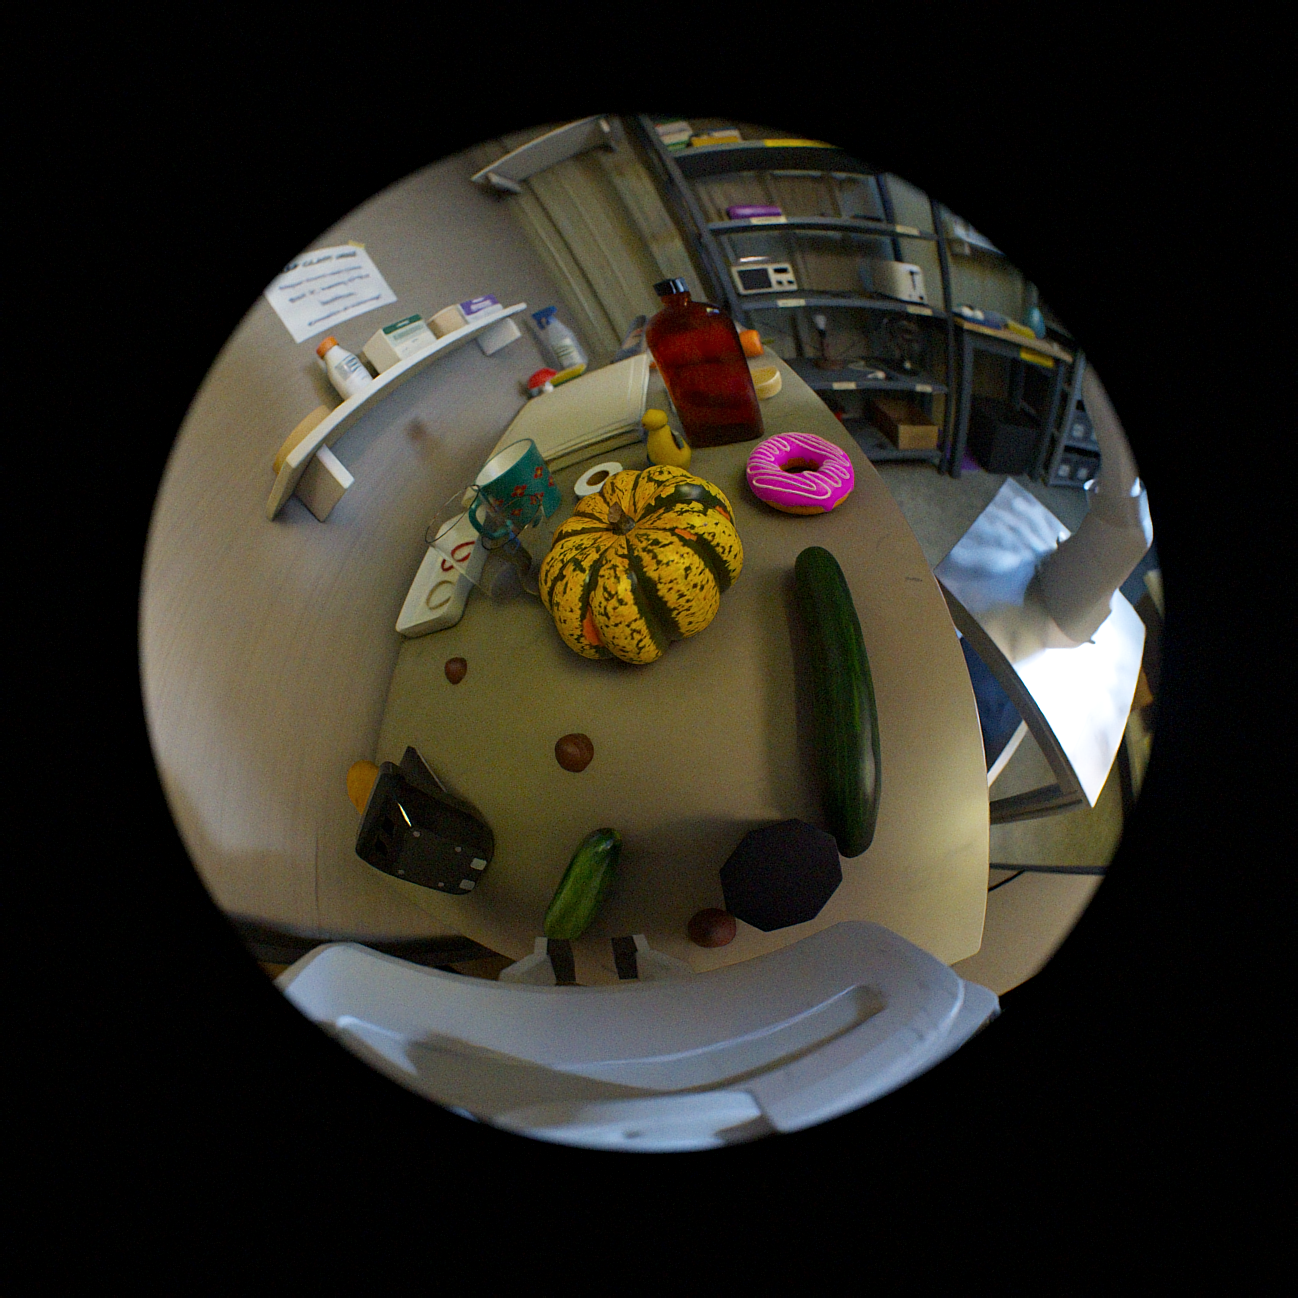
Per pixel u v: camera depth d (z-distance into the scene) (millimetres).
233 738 132
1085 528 144
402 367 266
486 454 636
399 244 208
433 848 175
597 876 172
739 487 324
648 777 221
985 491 1047
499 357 654
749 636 245
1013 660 268
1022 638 270
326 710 279
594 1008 53
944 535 1065
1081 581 171
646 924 167
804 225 445
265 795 154
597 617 202
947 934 85
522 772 253
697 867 180
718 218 604
